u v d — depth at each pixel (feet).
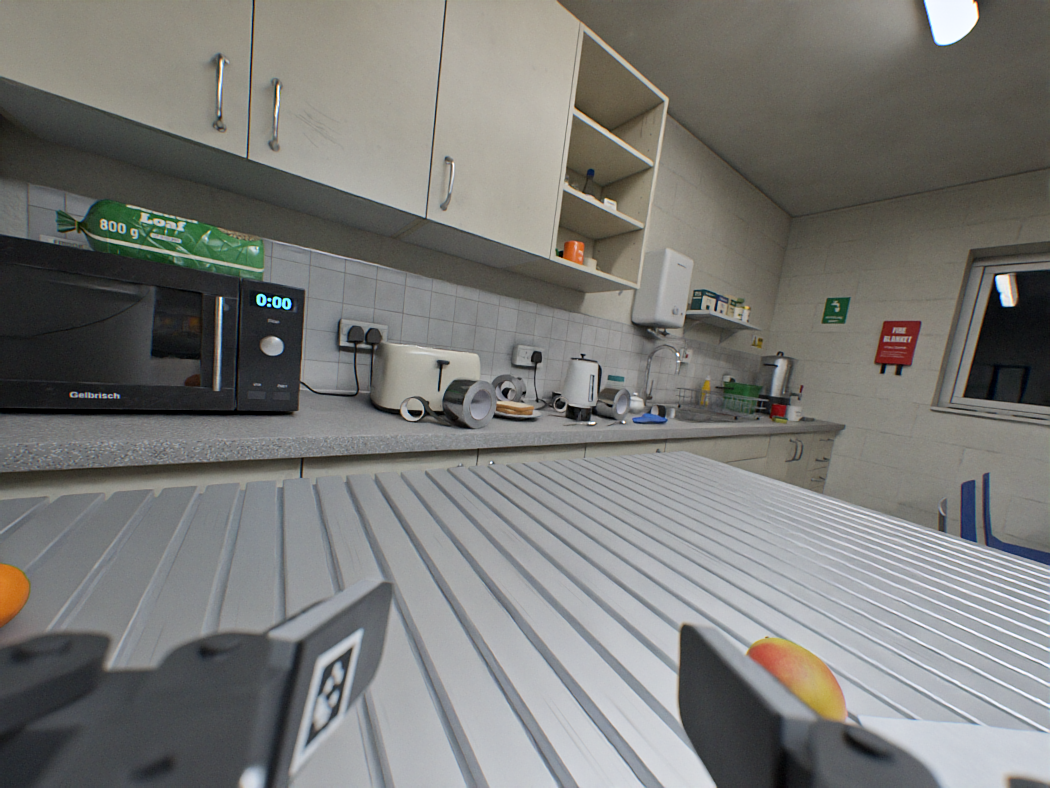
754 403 8.266
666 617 1.216
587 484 2.431
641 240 5.177
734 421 6.249
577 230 5.562
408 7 3.056
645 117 5.203
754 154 7.387
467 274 4.875
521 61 3.696
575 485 2.381
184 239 2.663
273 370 2.617
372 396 3.608
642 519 1.976
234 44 2.503
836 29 4.648
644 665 1.000
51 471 1.799
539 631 1.075
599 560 1.507
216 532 1.360
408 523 1.610
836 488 8.967
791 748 0.174
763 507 2.422
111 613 0.948
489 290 5.097
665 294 6.332
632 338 6.938
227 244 2.818
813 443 8.164
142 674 0.171
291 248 3.721
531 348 5.446
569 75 4.039
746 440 6.193
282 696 0.186
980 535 7.164
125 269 2.131
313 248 3.851
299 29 2.684
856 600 1.455
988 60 4.799
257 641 0.180
